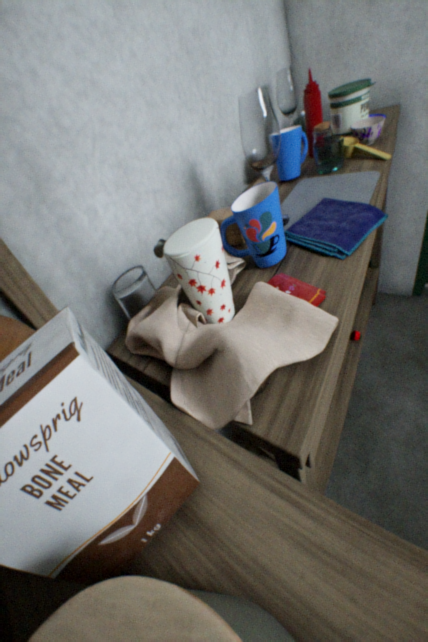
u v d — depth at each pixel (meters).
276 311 0.348
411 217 1.073
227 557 0.197
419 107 0.830
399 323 1.223
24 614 0.215
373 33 0.777
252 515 0.210
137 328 0.388
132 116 0.472
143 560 0.216
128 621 0.083
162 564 0.209
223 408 0.277
